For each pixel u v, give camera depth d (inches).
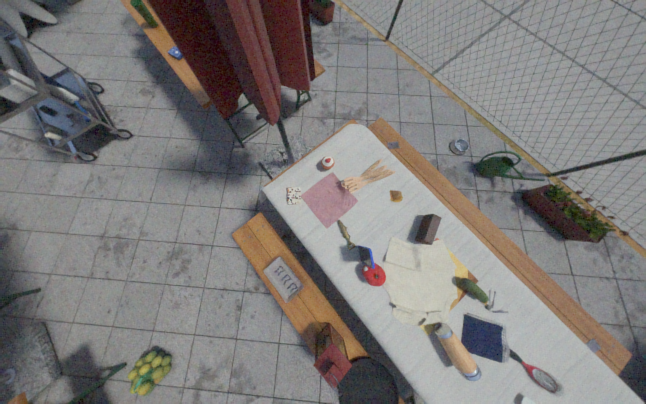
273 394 50.31
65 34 84.67
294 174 33.34
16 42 53.49
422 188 32.15
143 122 72.25
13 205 64.64
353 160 34.03
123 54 81.08
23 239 61.63
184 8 15.50
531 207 61.18
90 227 62.30
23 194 65.59
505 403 24.87
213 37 18.29
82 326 54.90
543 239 58.96
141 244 60.62
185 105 73.87
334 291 56.17
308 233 30.61
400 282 28.58
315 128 70.34
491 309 27.66
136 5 38.68
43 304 56.57
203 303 55.92
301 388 50.31
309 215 31.60
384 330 26.94
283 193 32.63
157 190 65.17
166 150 69.03
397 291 28.28
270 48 20.07
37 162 68.68
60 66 79.97
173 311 55.51
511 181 63.84
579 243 58.45
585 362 25.58
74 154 62.08
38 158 69.04
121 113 73.45
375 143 34.56
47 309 56.20
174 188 65.26
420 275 28.78
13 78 42.59
